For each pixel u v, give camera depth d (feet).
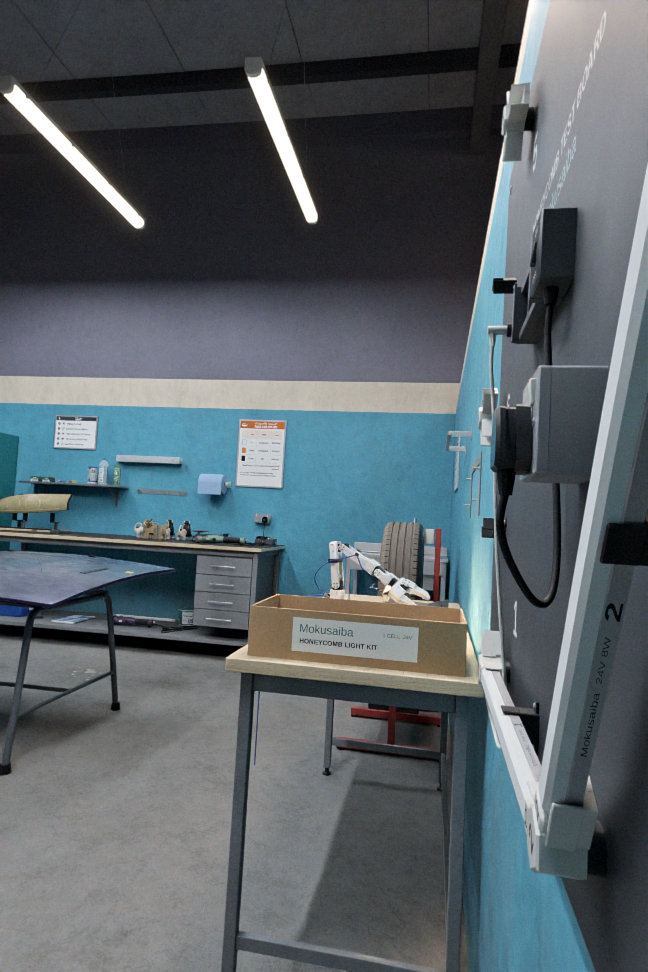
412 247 17.481
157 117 18.371
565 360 1.888
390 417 17.274
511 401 3.262
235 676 13.897
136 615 18.249
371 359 17.481
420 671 4.522
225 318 18.362
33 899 5.742
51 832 6.905
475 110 15.526
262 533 17.721
